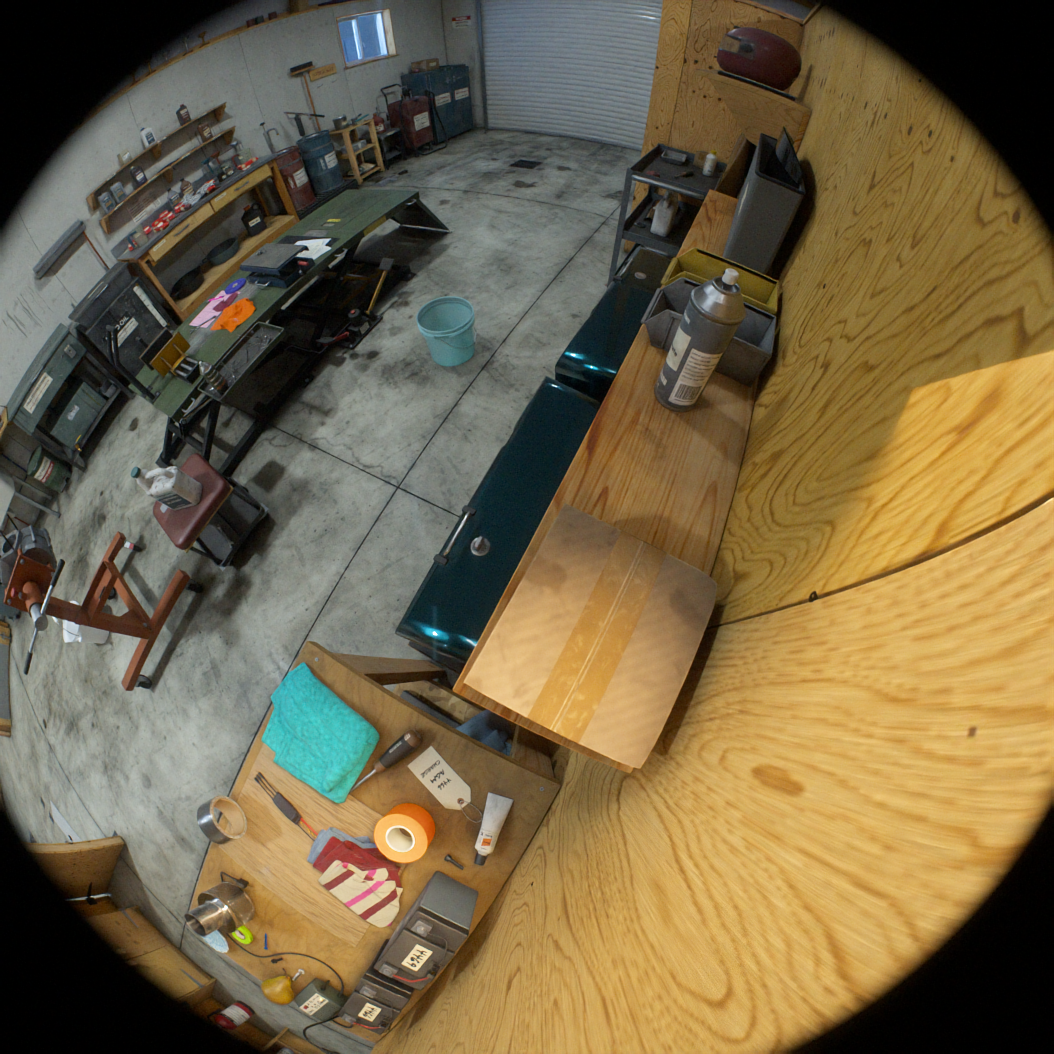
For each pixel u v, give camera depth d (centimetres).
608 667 31.1
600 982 14.1
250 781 56.0
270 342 150.0
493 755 60.2
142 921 67.9
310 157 255.7
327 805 55.5
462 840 54.2
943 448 12.6
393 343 216.8
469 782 58.4
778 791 14.8
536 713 29.8
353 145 290.2
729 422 50.4
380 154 320.5
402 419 194.7
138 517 176.6
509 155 345.3
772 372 47.7
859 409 22.2
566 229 266.5
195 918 31.9
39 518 178.7
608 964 15.3
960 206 9.1
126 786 115.7
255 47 117.5
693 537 44.2
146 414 208.2
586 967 16.7
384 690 65.6
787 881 10.1
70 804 97.9
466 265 246.7
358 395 202.0
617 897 21.3
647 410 51.0
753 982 6.6
